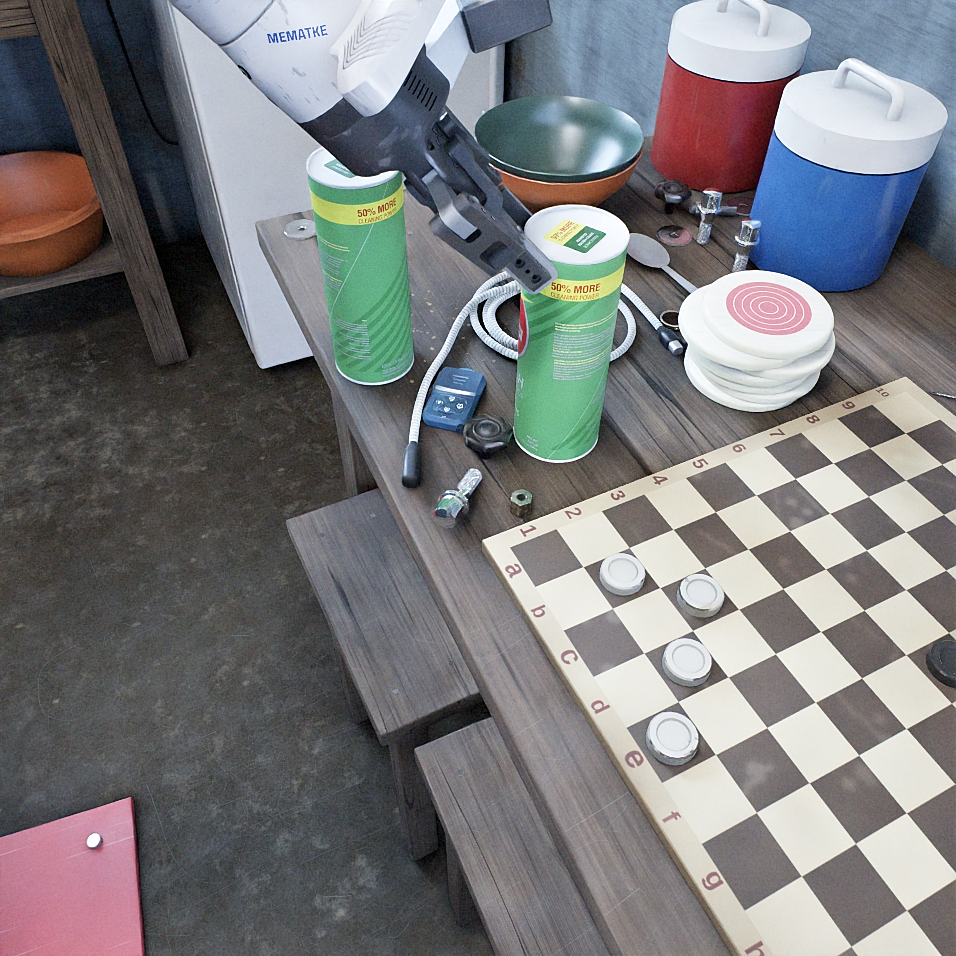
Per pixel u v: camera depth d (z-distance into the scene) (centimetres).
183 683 133.0
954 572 56.4
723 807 45.7
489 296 76.3
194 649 137.1
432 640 88.3
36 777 122.6
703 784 46.5
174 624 140.2
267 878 113.7
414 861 115.4
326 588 92.5
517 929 70.0
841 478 62.0
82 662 135.2
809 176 72.8
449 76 43.5
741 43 81.3
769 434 65.0
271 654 136.6
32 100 181.7
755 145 87.7
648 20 116.3
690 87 85.1
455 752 80.1
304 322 76.2
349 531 97.9
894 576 56.1
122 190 154.8
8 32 131.9
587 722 50.3
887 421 66.1
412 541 60.1
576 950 69.0
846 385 70.8
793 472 62.3
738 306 66.7
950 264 84.2
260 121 141.7
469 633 54.3
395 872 114.4
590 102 89.7
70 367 183.2
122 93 188.1
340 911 111.1
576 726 50.1
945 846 44.5
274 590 144.9
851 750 48.0
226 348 188.1
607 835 45.9
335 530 97.9
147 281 168.9
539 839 74.8
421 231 85.9
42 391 178.0
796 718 49.2
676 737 47.6
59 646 137.1
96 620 140.5
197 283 204.4
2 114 181.1
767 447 64.0
